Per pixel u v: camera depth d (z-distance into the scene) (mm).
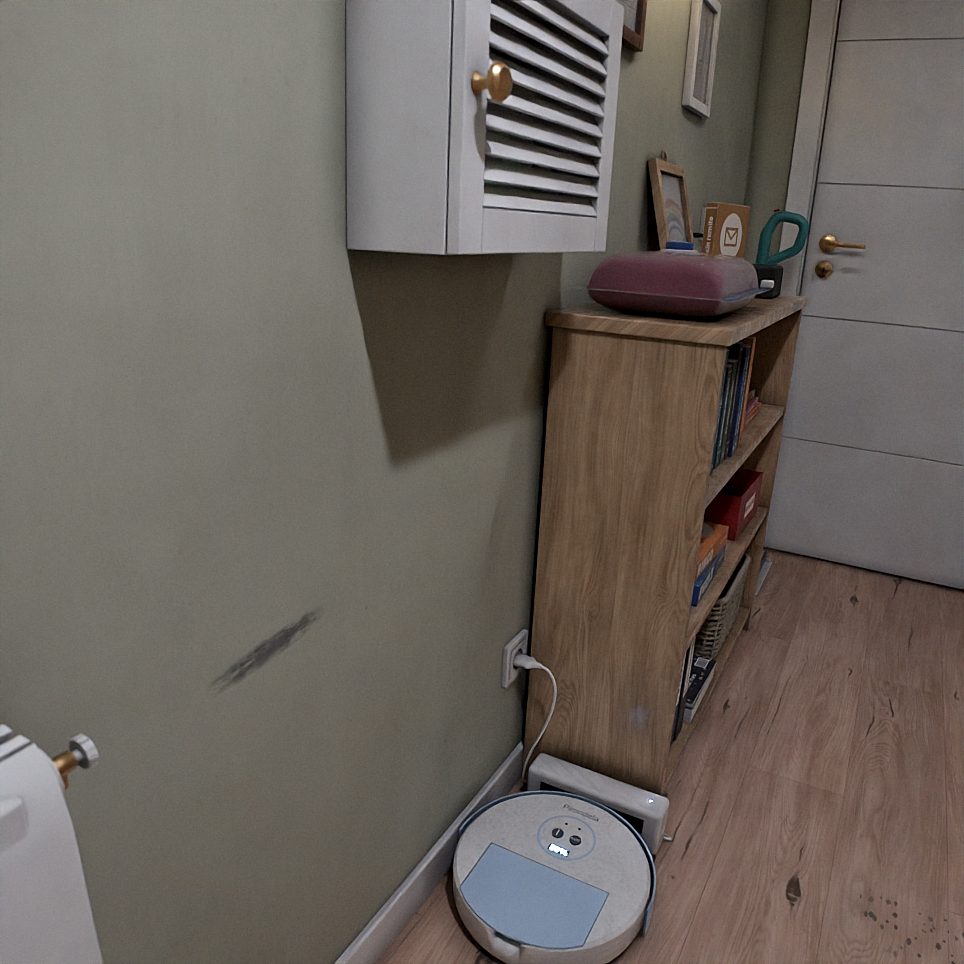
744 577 2006
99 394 570
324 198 744
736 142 2187
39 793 475
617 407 1231
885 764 1609
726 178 2157
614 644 1350
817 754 1638
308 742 893
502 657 1364
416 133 714
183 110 584
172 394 631
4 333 498
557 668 1422
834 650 2063
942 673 1965
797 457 2586
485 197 758
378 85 719
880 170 2243
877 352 2382
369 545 929
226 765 774
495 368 1130
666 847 1372
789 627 2179
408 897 1184
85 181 526
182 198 601
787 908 1247
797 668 1970
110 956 677
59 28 487
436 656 1139
